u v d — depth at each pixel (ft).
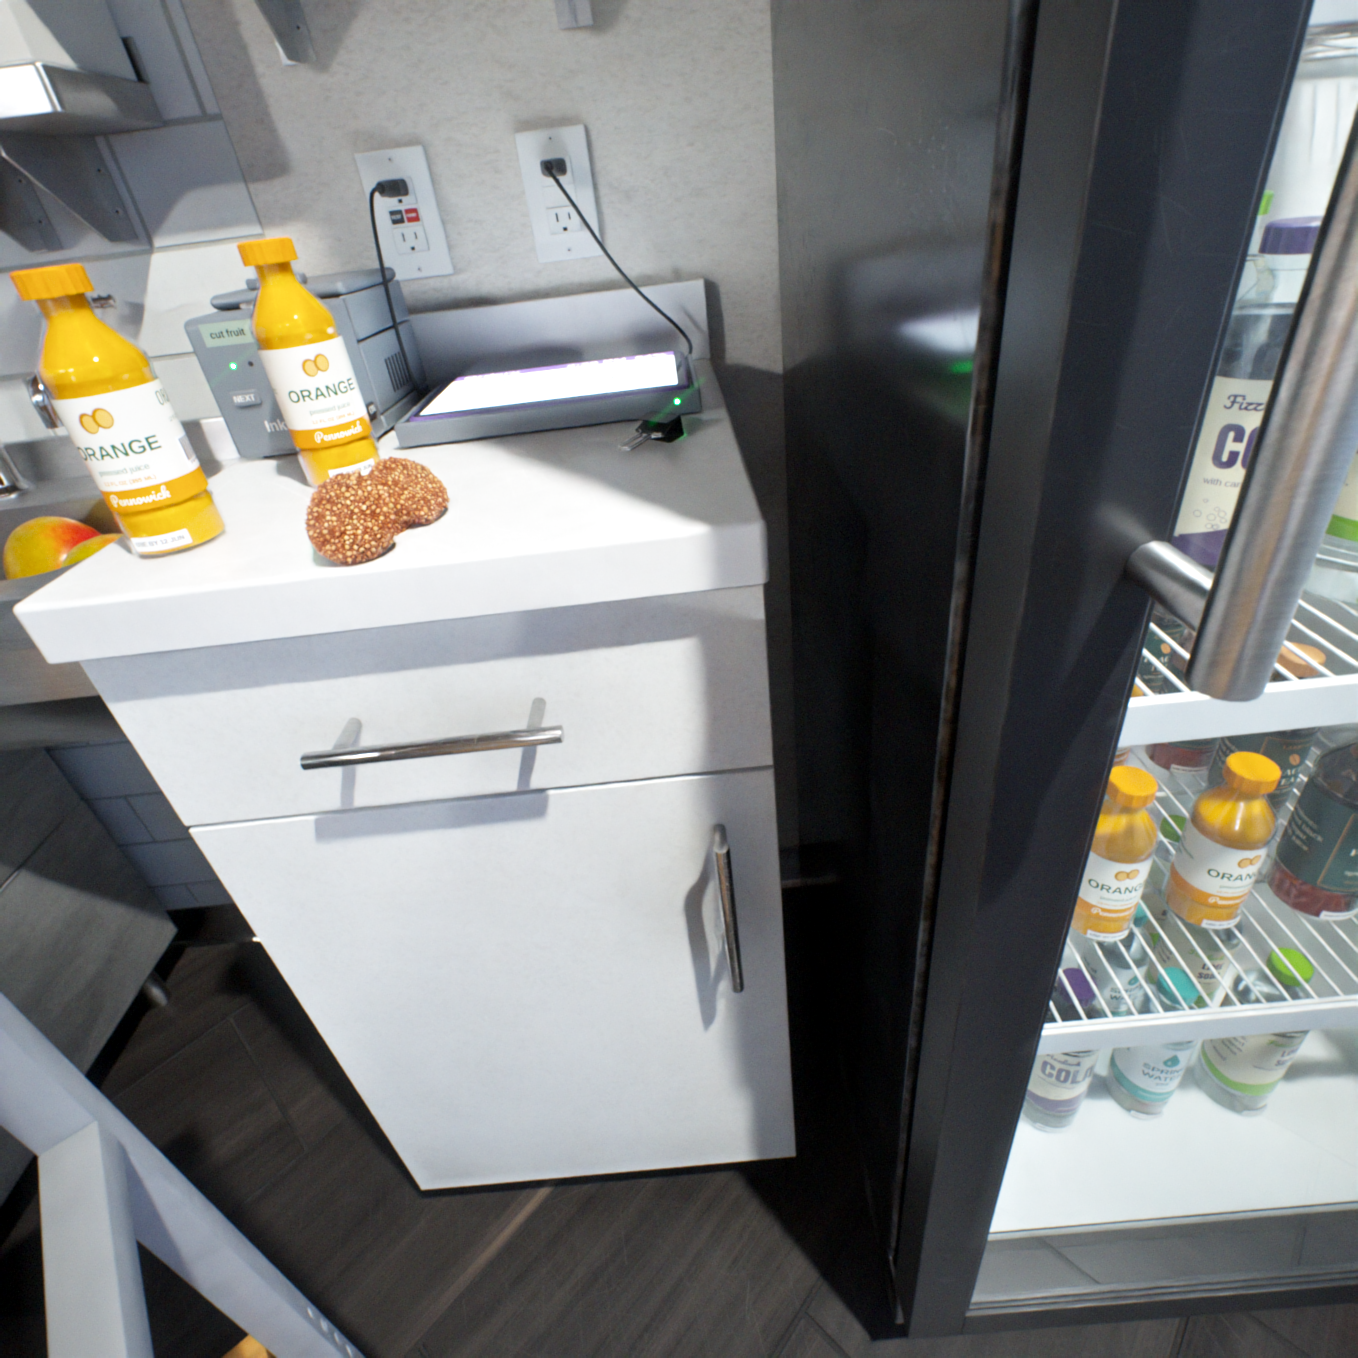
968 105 0.911
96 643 1.463
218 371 2.008
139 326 2.648
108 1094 3.681
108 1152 1.082
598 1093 2.532
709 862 1.947
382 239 2.516
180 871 4.108
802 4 1.738
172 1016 4.017
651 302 2.471
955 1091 1.531
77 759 3.671
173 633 1.457
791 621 3.248
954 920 1.341
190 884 4.169
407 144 2.400
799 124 1.922
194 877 4.137
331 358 1.711
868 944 2.237
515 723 1.684
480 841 1.878
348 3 2.212
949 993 1.425
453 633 1.553
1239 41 0.631
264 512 1.747
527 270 2.603
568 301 2.592
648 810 1.840
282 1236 3.075
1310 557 0.674
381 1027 2.287
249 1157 3.356
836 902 2.819
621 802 1.823
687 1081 2.511
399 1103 2.524
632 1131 2.677
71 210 2.285
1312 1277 2.204
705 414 2.059
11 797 3.208
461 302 2.650
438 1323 2.781
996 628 1.004
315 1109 3.506
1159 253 0.715
